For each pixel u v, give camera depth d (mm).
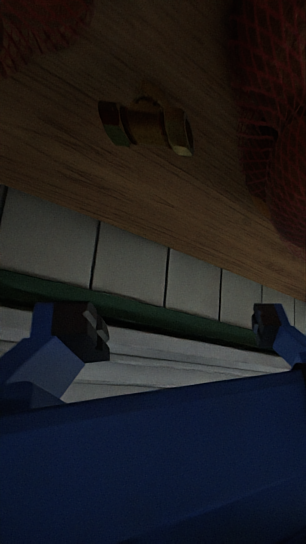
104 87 151
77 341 70
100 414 53
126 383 354
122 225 278
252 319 112
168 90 155
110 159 201
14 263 257
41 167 203
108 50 133
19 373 58
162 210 259
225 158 204
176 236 300
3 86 144
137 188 231
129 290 333
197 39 131
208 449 59
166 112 149
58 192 230
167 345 321
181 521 52
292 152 117
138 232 291
